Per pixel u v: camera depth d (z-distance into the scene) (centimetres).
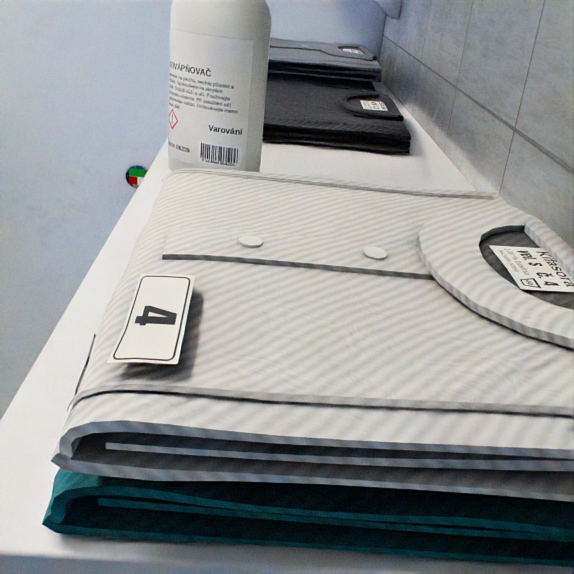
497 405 22.4
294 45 109.8
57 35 124.0
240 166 56.7
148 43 124.6
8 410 28.8
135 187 135.8
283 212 38.0
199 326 25.8
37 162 134.0
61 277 144.5
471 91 69.0
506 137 58.2
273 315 26.9
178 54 55.2
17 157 133.5
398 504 22.6
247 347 24.8
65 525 22.6
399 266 31.9
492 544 23.5
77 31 123.7
